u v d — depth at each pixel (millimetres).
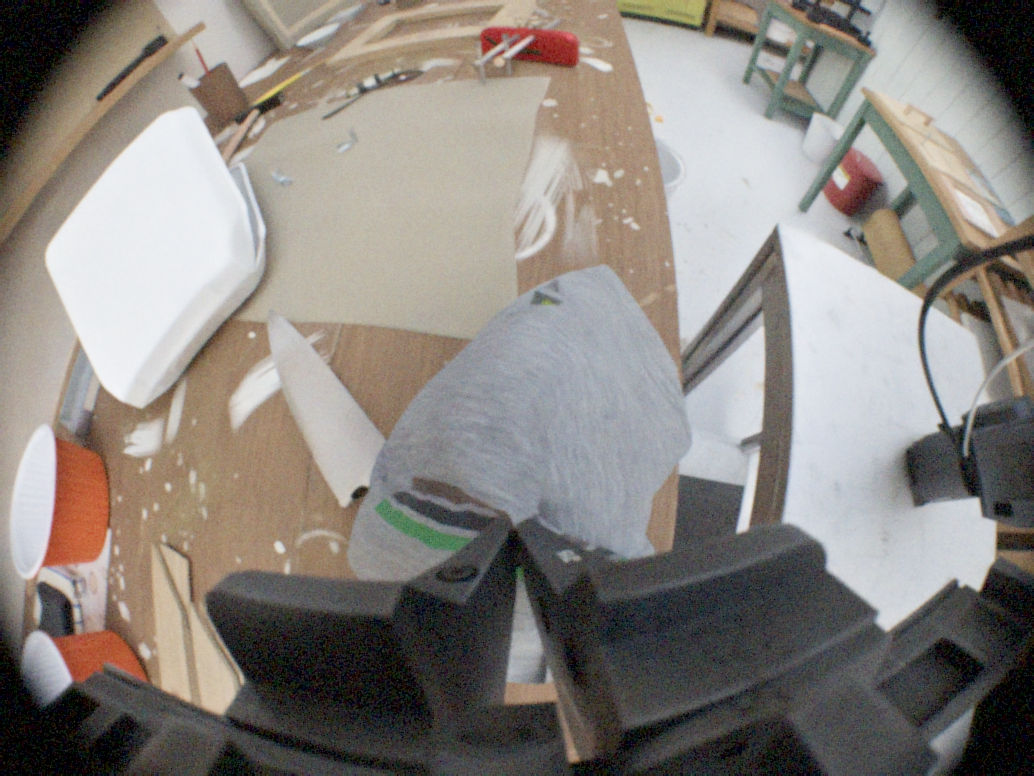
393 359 224
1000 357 445
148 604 181
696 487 784
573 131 275
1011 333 371
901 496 184
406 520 122
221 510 204
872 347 220
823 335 226
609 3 417
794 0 907
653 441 183
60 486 150
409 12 417
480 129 278
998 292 398
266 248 262
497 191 254
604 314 182
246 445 216
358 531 143
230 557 194
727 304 385
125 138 283
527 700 164
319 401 211
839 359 220
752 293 315
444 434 122
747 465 892
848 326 227
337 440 203
